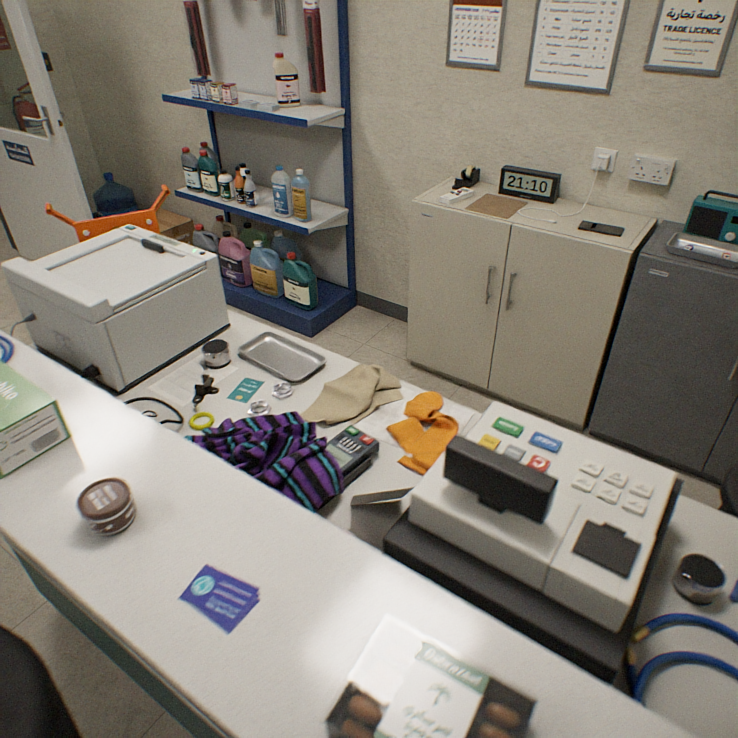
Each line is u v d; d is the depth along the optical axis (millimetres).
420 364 2916
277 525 808
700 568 919
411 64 2501
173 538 792
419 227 2451
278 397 1340
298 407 1317
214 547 780
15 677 681
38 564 778
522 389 2567
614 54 2040
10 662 696
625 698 620
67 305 1268
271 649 667
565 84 2180
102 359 1306
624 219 2221
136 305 1309
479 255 2350
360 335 3178
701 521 1051
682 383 2124
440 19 2336
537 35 2155
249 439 1153
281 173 2829
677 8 1879
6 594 1936
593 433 2515
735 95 1910
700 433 2181
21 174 3447
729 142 1984
